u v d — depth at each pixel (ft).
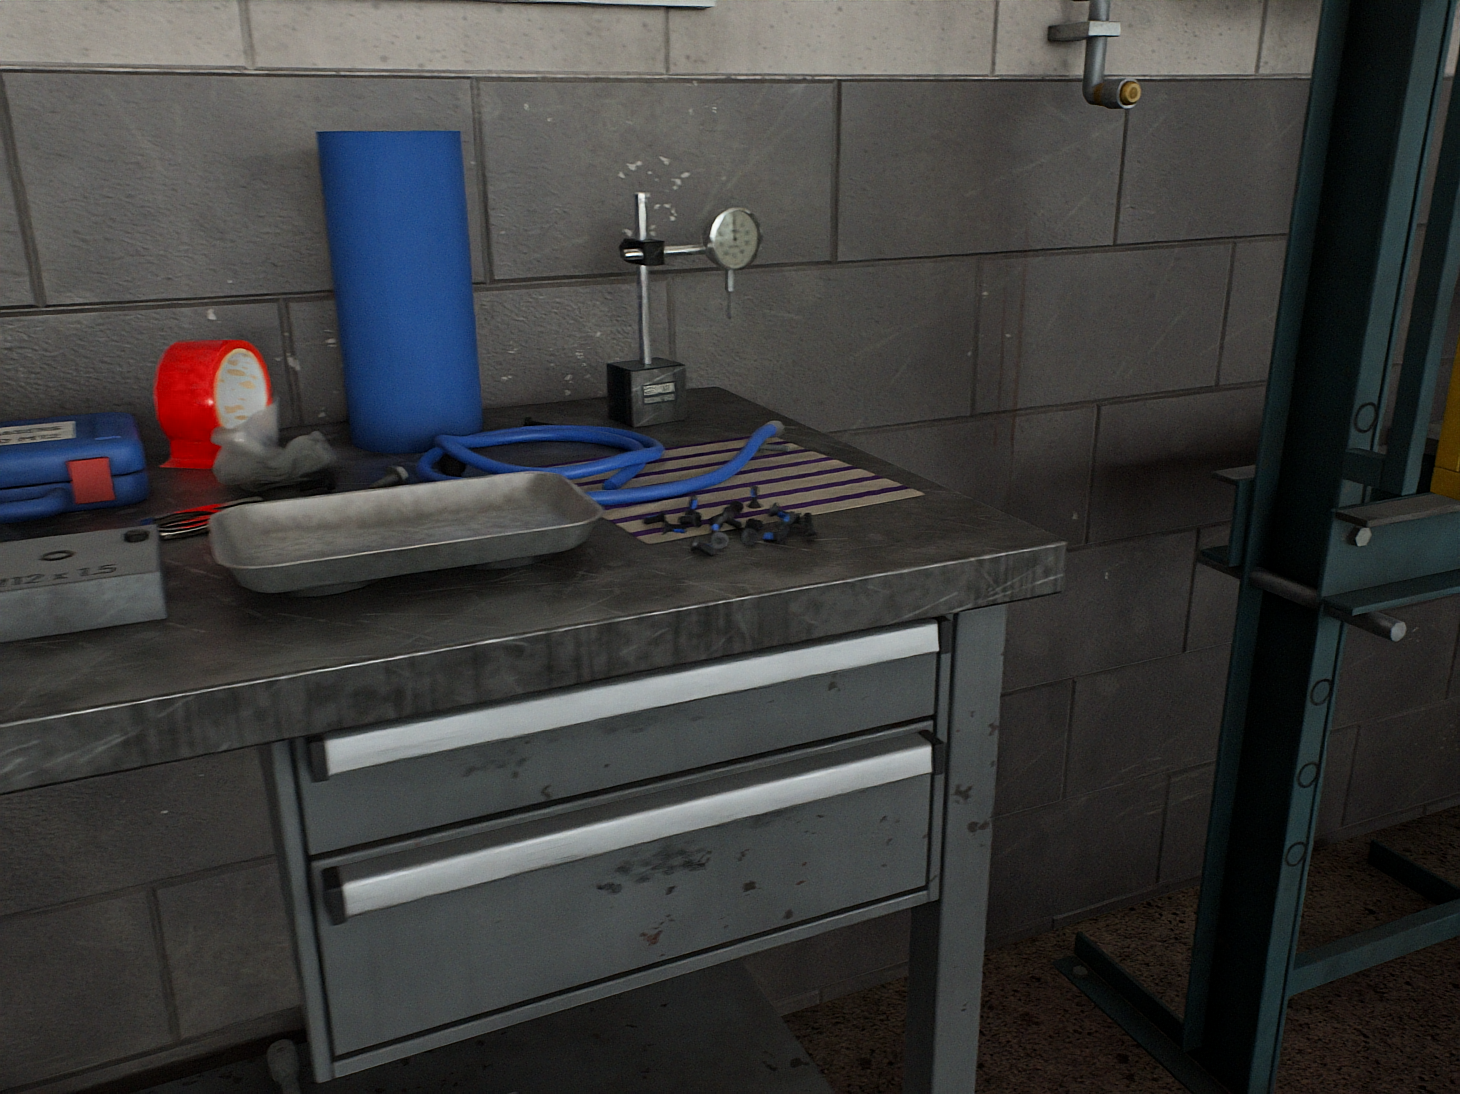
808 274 4.594
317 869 2.405
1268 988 4.745
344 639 2.284
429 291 3.469
